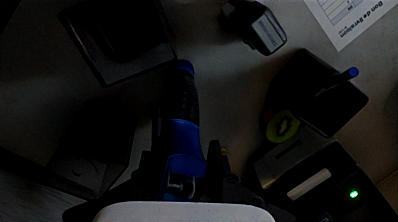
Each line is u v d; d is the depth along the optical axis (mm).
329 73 276
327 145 350
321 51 351
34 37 292
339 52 355
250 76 355
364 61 368
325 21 330
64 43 299
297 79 316
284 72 345
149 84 340
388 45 360
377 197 332
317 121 342
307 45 344
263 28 232
